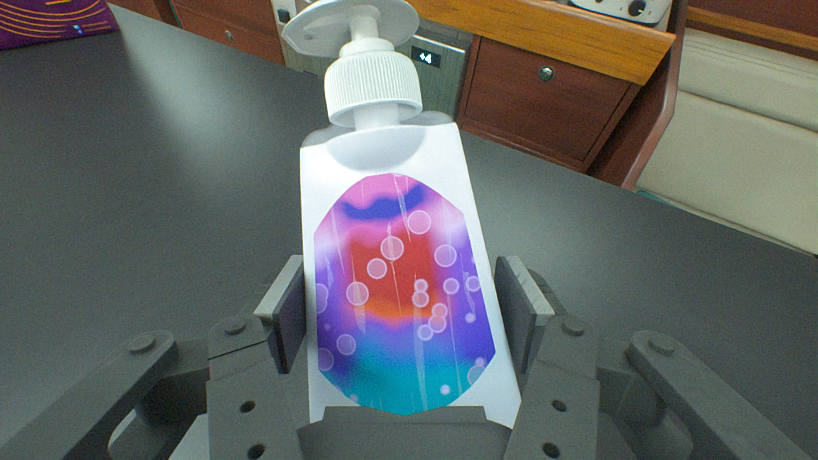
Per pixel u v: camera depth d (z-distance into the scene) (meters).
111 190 0.306
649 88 0.574
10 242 0.268
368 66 0.101
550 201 0.335
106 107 0.375
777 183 0.792
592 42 0.544
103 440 0.062
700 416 0.063
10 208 0.287
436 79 0.732
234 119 0.378
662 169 0.898
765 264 0.306
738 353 0.254
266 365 0.066
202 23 0.998
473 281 0.106
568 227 0.317
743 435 0.059
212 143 0.352
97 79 0.405
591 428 0.055
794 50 0.700
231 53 0.462
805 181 0.764
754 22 0.693
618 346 0.086
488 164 0.362
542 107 0.674
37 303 0.241
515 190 0.341
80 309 0.240
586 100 0.625
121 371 0.071
